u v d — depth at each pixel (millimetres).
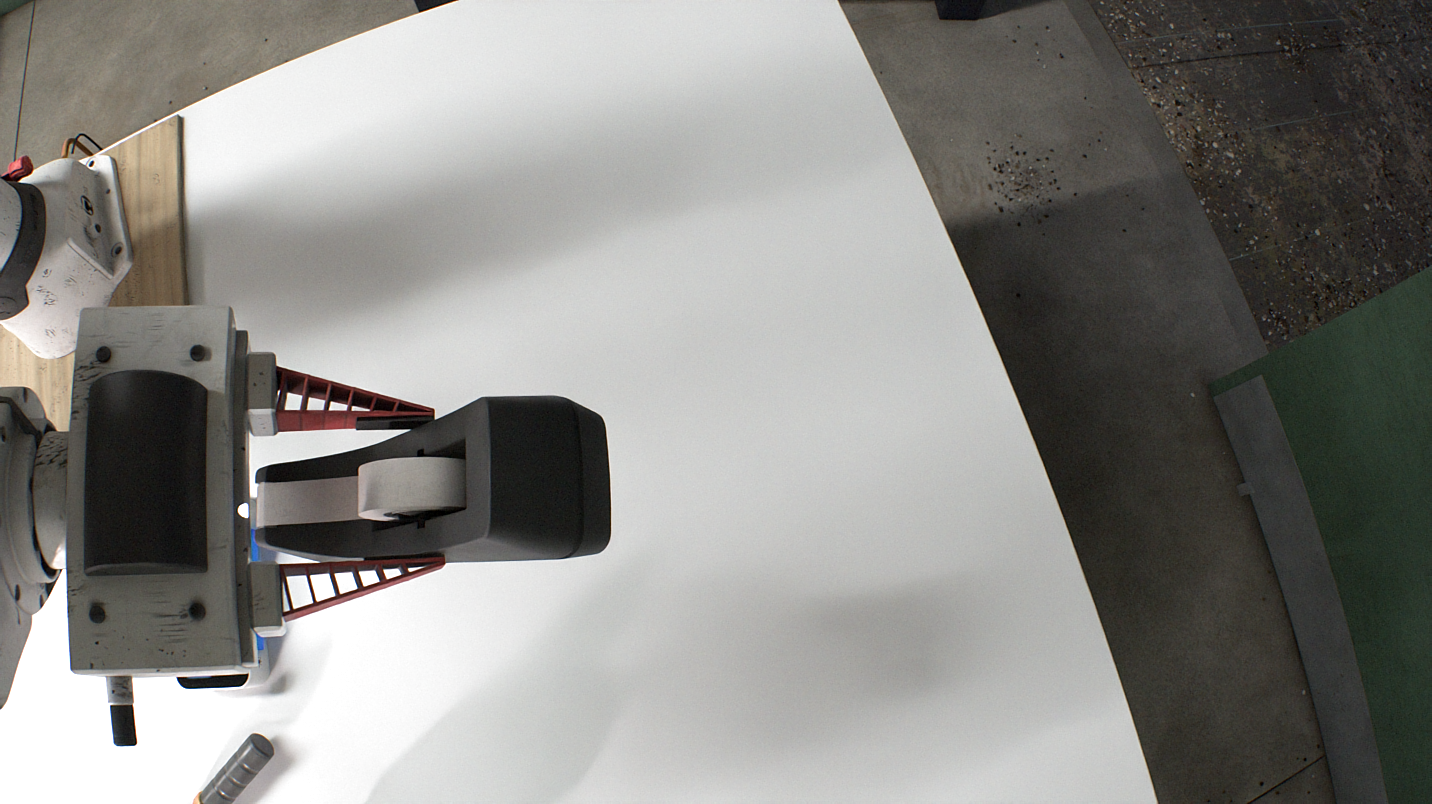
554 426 312
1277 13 1931
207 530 260
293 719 610
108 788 583
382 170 721
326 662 623
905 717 630
